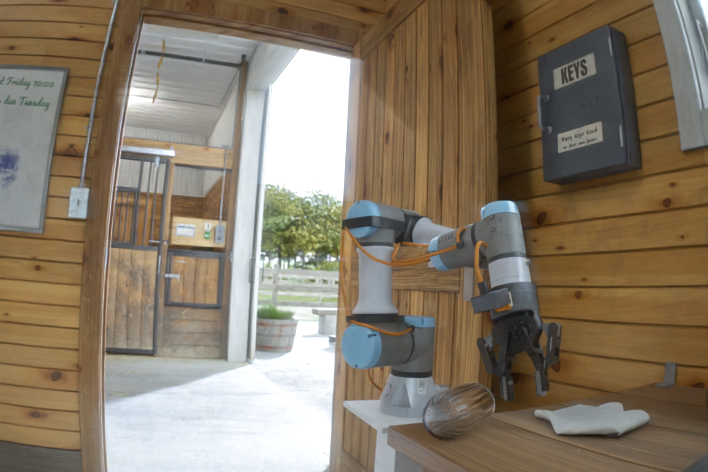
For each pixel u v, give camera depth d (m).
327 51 2.404
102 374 1.850
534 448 0.564
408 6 1.781
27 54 1.756
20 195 1.721
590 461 0.497
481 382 1.227
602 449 0.535
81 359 1.767
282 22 2.192
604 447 0.542
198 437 2.697
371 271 0.950
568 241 1.249
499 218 0.757
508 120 1.511
